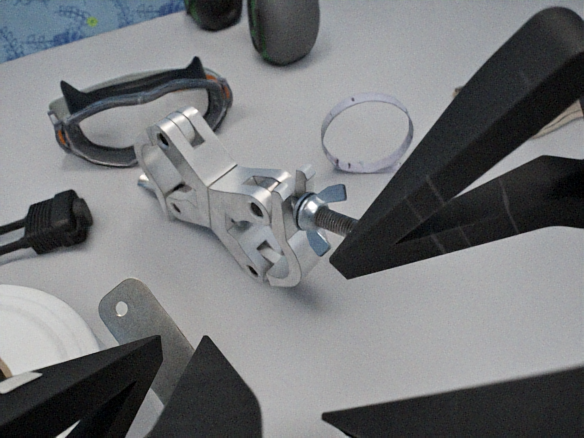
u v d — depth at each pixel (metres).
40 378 0.095
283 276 0.298
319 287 0.328
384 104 0.494
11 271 0.350
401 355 0.288
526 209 0.103
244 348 0.296
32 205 0.367
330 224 0.237
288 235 0.259
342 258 0.117
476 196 0.111
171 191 0.357
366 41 0.606
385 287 0.325
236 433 0.070
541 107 0.083
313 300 0.320
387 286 0.325
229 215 0.291
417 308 0.311
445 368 0.280
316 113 0.487
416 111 0.482
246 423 0.074
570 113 0.451
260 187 0.260
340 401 0.269
